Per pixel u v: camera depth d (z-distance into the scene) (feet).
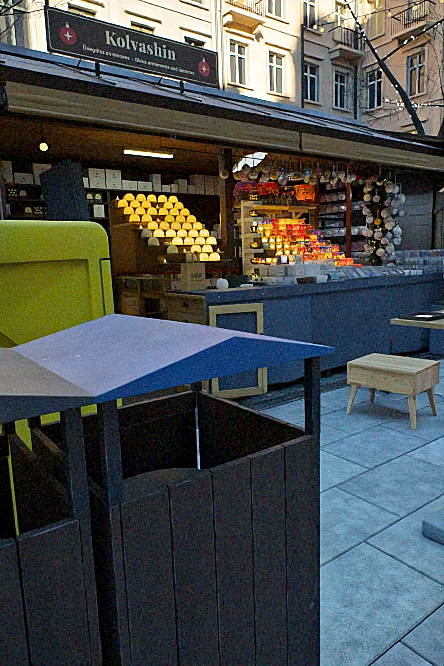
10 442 3.372
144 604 2.523
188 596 2.693
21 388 2.105
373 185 18.659
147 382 2.316
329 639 4.796
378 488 7.813
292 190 19.797
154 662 2.602
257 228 15.452
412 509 7.146
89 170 18.655
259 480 2.926
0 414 1.931
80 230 5.507
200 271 12.932
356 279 15.216
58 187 10.128
